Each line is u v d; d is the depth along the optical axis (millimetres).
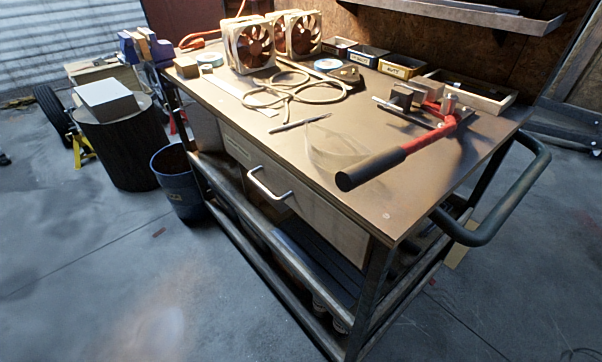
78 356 1010
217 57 816
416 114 572
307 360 994
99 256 1322
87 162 1867
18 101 2497
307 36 829
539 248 1332
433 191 418
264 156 541
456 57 686
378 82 719
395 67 723
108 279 1234
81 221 1484
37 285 1216
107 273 1256
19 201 1600
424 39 724
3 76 2459
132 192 1647
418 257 773
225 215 1278
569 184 1662
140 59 786
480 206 1537
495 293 1170
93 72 1747
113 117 1380
